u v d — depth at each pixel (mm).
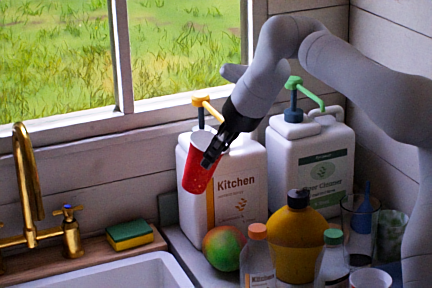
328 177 1836
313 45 1204
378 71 1072
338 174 1845
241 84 1378
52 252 1776
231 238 1669
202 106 1691
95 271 1718
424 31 1627
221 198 1740
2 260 1703
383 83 1053
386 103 1040
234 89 1400
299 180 1806
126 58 1719
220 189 1731
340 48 1167
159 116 1801
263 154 1744
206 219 1745
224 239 1668
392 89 1036
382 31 1774
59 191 1765
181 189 1793
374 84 1068
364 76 1090
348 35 1932
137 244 1787
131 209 1855
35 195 1467
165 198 1860
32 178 1460
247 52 1862
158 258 1764
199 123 1722
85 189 1789
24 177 1650
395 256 1692
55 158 1733
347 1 1881
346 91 1126
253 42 1827
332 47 1177
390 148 1830
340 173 1846
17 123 1527
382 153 1867
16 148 1616
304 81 1915
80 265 1727
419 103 1001
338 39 1196
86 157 1762
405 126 1013
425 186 1045
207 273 1697
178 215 1891
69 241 1736
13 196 1726
